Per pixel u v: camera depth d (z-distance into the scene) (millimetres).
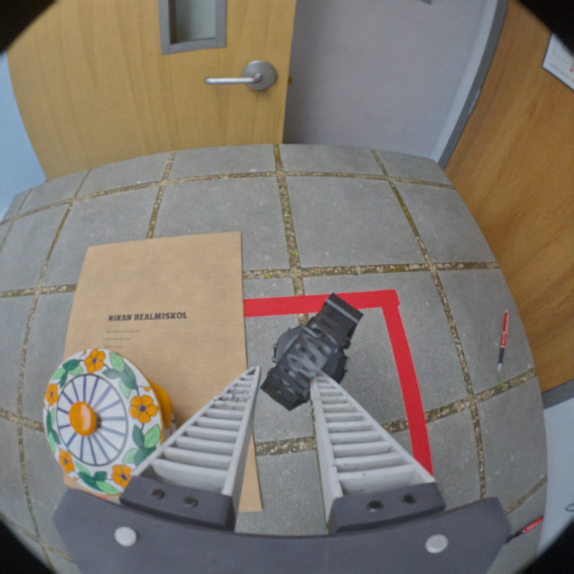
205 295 400
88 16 265
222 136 698
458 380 363
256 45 462
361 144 974
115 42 379
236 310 393
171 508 56
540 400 339
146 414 229
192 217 481
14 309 349
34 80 364
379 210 528
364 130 916
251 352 369
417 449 310
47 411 206
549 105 340
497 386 357
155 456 78
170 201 500
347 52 633
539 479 251
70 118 549
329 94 778
